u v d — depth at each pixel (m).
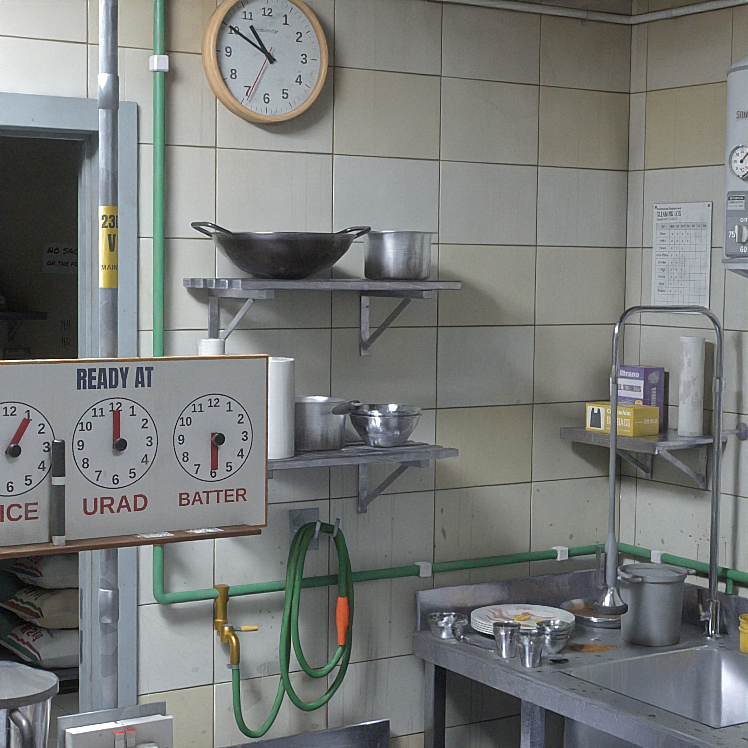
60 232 6.516
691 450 3.891
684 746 2.953
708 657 3.622
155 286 3.319
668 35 3.918
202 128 3.392
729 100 3.290
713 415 3.821
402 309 3.507
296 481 3.583
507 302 3.876
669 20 3.913
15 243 6.415
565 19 3.913
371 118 3.624
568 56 3.926
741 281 3.728
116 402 2.073
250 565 3.533
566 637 3.536
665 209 3.939
